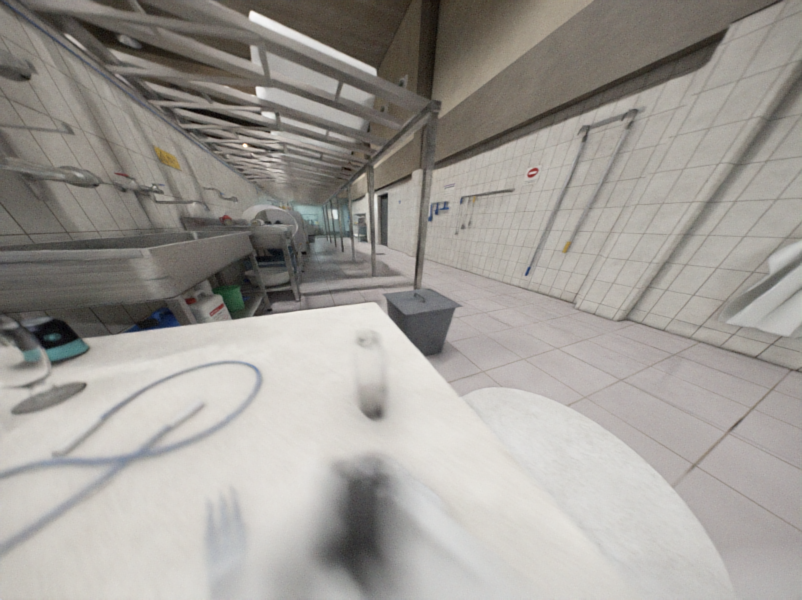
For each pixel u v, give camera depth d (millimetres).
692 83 1238
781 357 1134
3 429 255
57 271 475
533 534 175
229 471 216
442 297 1149
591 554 164
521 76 2007
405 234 5156
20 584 147
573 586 150
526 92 1990
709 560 465
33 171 557
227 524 172
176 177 1407
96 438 246
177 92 1464
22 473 212
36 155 657
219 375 350
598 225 1744
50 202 671
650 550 478
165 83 5606
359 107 1352
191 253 711
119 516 182
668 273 1444
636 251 1480
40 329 351
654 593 422
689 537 499
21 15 683
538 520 183
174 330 491
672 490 588
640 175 1486
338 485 58
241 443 243
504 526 179
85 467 217
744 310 1130
